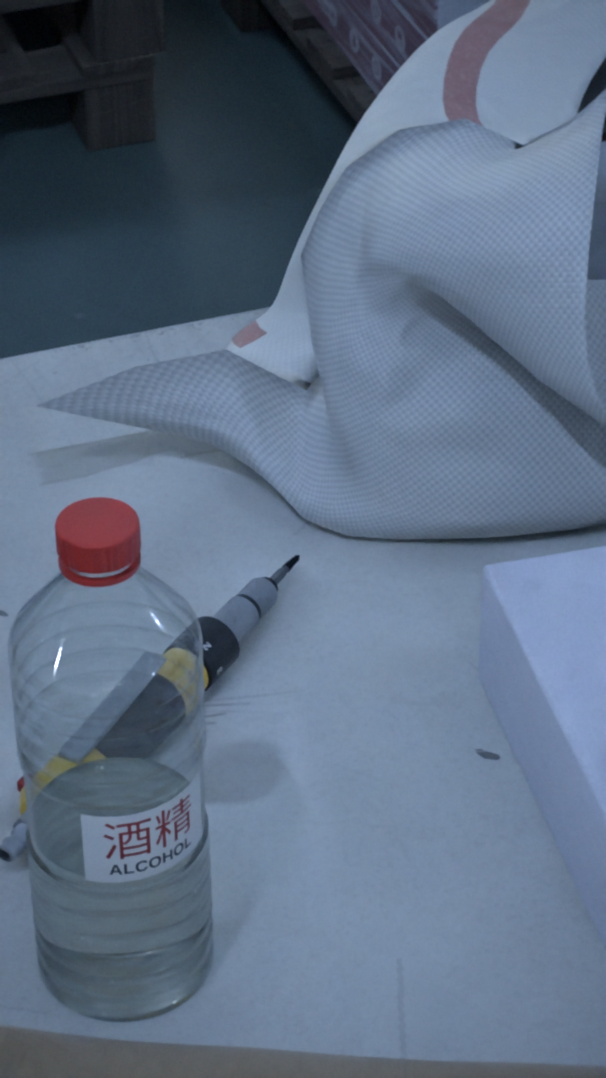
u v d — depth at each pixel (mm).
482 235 1545
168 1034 1372
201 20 3849
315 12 3563
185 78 3709
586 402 1553
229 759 1538
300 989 1396
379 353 1625
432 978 1402
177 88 3686
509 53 1802
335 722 1563
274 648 1616
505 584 1523
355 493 1678
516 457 1649
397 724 1561
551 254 1525
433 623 1635
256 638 1624
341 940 1424
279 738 1552
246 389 1711
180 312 3234
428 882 1458
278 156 3535
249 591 1616
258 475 1757
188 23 3842
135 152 3545
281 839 1485
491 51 1799
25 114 3629
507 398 1640
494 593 1521
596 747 1413
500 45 1811
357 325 1624
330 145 3558
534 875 1462
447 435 1641
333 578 1670
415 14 3191
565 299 1524
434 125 1643
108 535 1222
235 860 1472
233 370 1708
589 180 1531
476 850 1478
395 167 1623
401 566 1679
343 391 1641
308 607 1647
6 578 1672
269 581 1626
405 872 1464
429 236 1561
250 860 1472
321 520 1690
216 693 1584
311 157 3532
